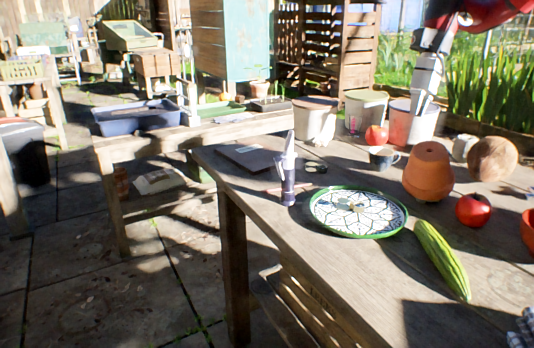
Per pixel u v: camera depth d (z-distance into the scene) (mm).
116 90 5585
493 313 481
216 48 2634
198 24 2869
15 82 2810
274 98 2196
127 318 1429
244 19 2472
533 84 3006
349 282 543
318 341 1061
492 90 3338
